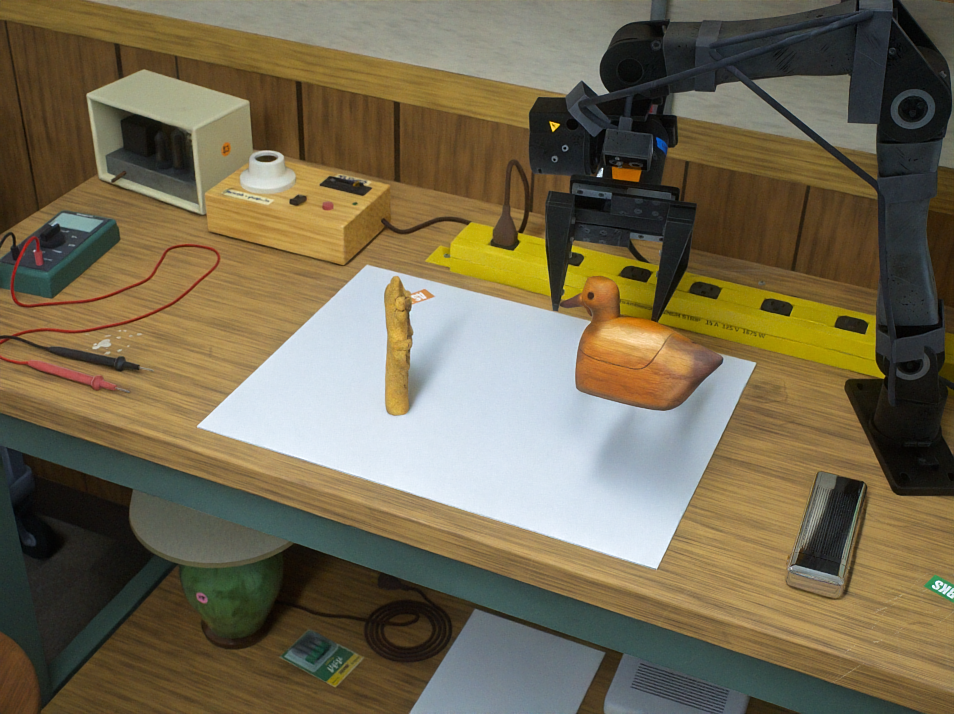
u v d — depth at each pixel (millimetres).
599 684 1961
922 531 1270
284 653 1994
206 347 1500
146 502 1807
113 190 1816
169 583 2113
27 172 2156
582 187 1231
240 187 1702
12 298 1576
